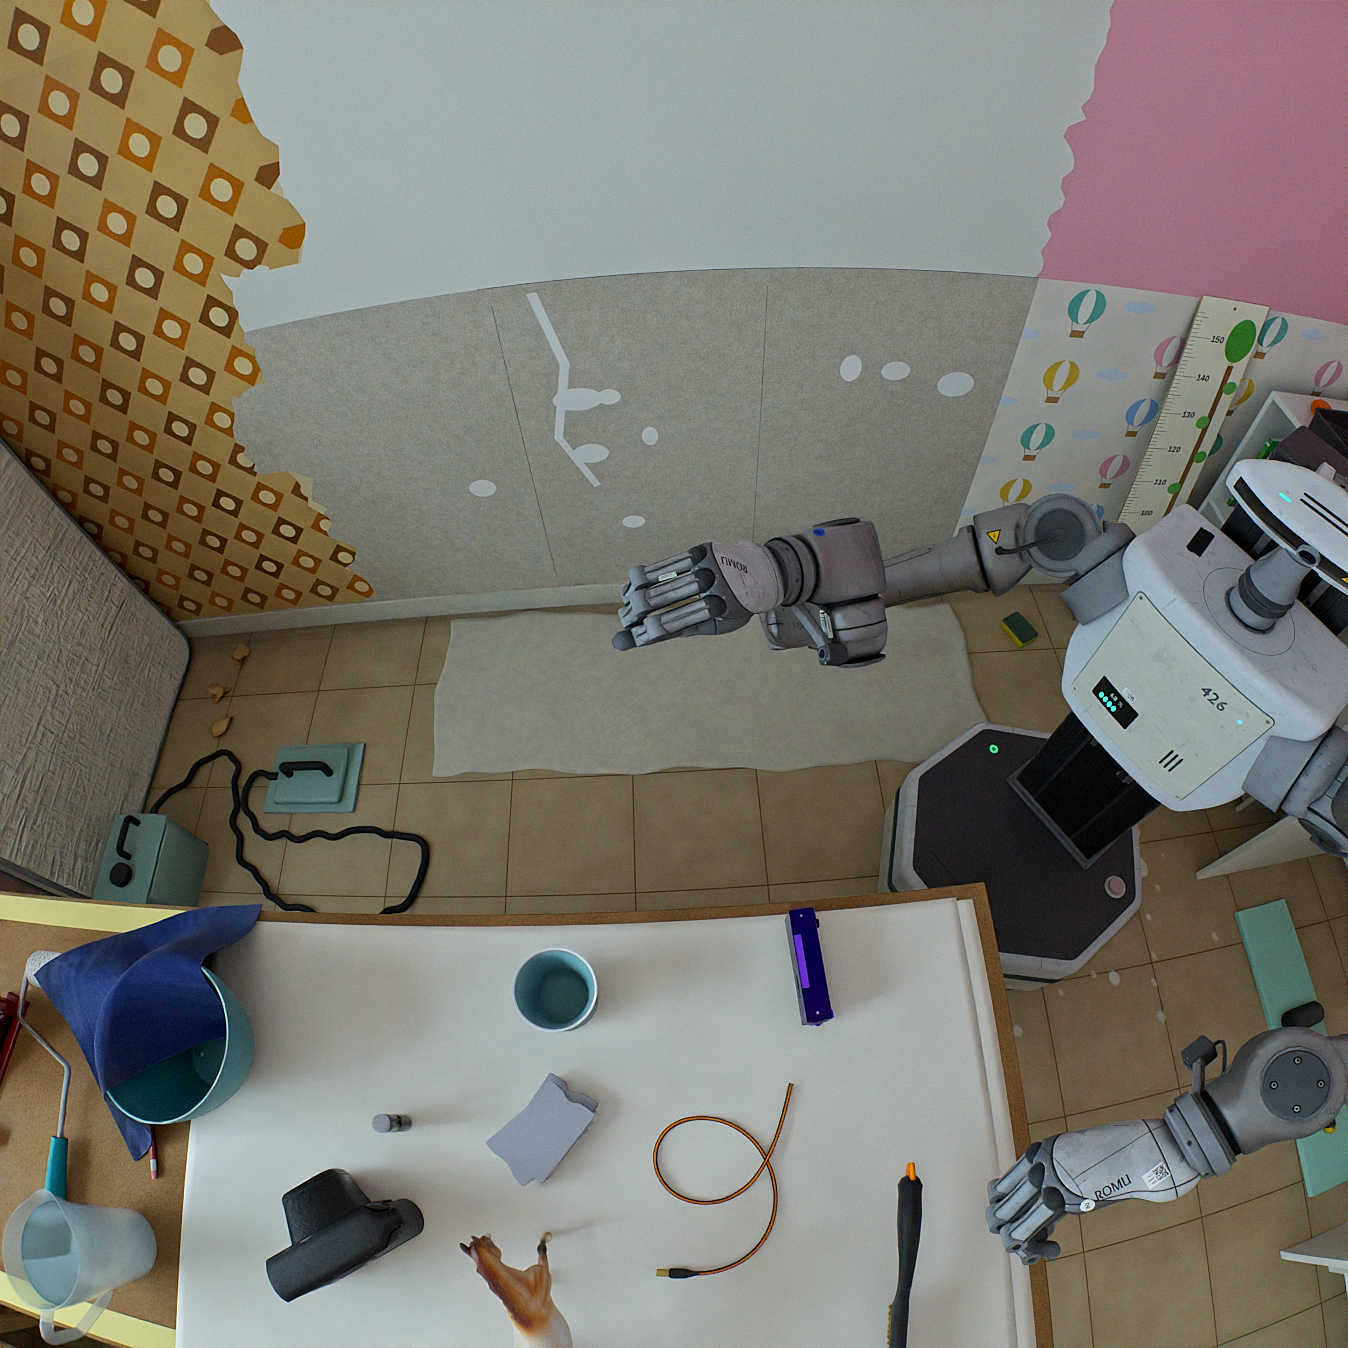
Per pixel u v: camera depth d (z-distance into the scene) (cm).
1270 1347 91.2
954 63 88.4
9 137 80.4
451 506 171.3
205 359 128.1
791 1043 70.7
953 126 97.6
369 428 149.0
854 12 82.8
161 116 85.7
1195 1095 38.9
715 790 173.4
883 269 122.1
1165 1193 35.7
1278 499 52.0
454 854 167.2
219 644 206.0
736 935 77.5
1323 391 136.5
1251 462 53.6
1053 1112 127.6
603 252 118.9
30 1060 68.6
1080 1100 128.2
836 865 161.6
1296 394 133.3
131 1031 62.4
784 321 132.4
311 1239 52.3
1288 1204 107.5
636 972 75.7
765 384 145.4
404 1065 70.6
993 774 143.8
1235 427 149.4
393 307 124.7
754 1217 61.2
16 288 104.7
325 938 78.5
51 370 122.5
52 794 142.5
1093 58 84.2
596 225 114.2
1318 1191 106.2
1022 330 132.0
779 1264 58.5
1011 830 136.9
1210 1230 108.3
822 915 78.1
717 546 59.2
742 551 61.1
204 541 173.5
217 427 143.3
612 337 134.6
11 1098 65.7
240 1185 62.6
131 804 170.0
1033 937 124.9
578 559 190.3
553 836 168.8
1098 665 84.2
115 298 112.3
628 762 178.3
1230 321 123.1
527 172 104.9
